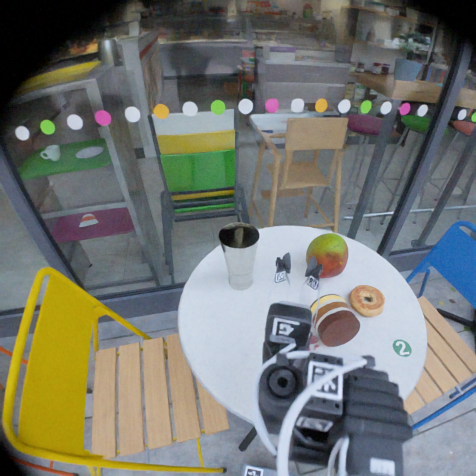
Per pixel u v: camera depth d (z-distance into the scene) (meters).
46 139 3.262
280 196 1.843
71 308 0.631
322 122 1.188
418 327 0.620
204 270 0.714
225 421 0.711
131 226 1.313
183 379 0.783
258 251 0.774
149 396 0.744
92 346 1.333
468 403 1.206
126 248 1.839
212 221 2.084
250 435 1.066
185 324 0.600
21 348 0.448
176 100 4.431
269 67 2.399
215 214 1.478
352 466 0.194
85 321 0.661
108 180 2.473
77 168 0.989
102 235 1.233
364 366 0.252
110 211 1.395
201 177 1.204
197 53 5.418
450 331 0.935
